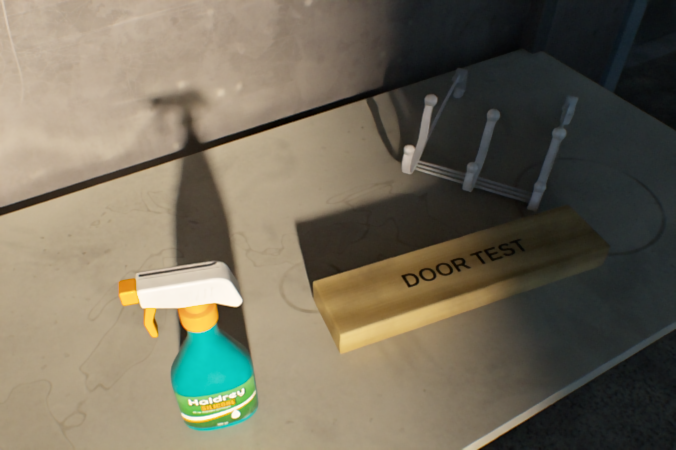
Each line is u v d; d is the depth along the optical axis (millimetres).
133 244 841
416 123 1048
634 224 870
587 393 991
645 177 945
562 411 968
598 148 998
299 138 1017
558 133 876
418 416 658
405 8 1062
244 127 1046
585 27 1350
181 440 638
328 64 1053
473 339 729
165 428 648
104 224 870
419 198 910
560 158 979
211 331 551
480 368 700
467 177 881
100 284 790
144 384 685
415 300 723
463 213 886
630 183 935
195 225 868
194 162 971
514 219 877
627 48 1461
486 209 892
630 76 1694
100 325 743
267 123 1066
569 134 1025
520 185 931
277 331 737
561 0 1254
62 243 843
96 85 867
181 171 955
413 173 951
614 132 1029
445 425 650
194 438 640
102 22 817
